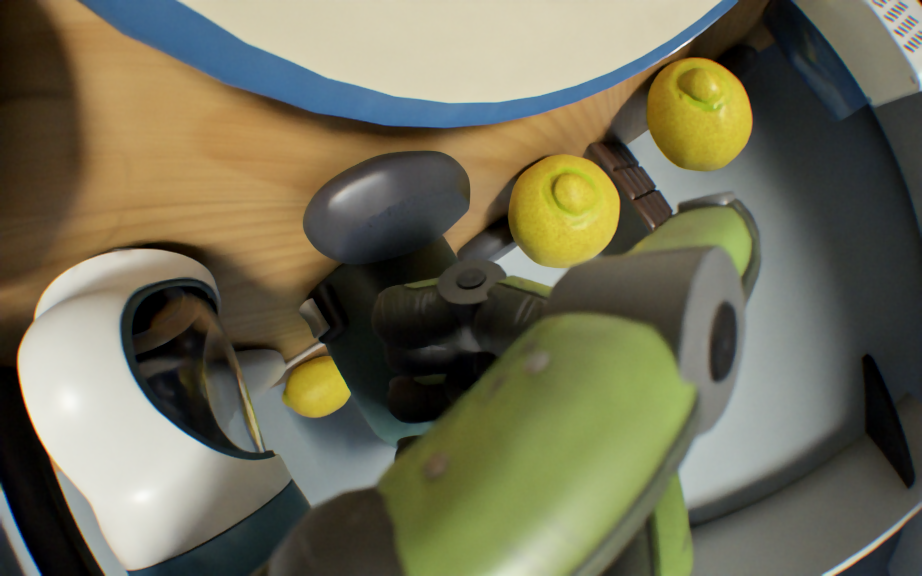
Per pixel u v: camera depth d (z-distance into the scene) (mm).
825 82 68
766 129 187
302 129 73
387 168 92
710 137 119
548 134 160
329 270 171
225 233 88
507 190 214
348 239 100
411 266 173
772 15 74
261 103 56
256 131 63
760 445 234
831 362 175
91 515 213
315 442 714
